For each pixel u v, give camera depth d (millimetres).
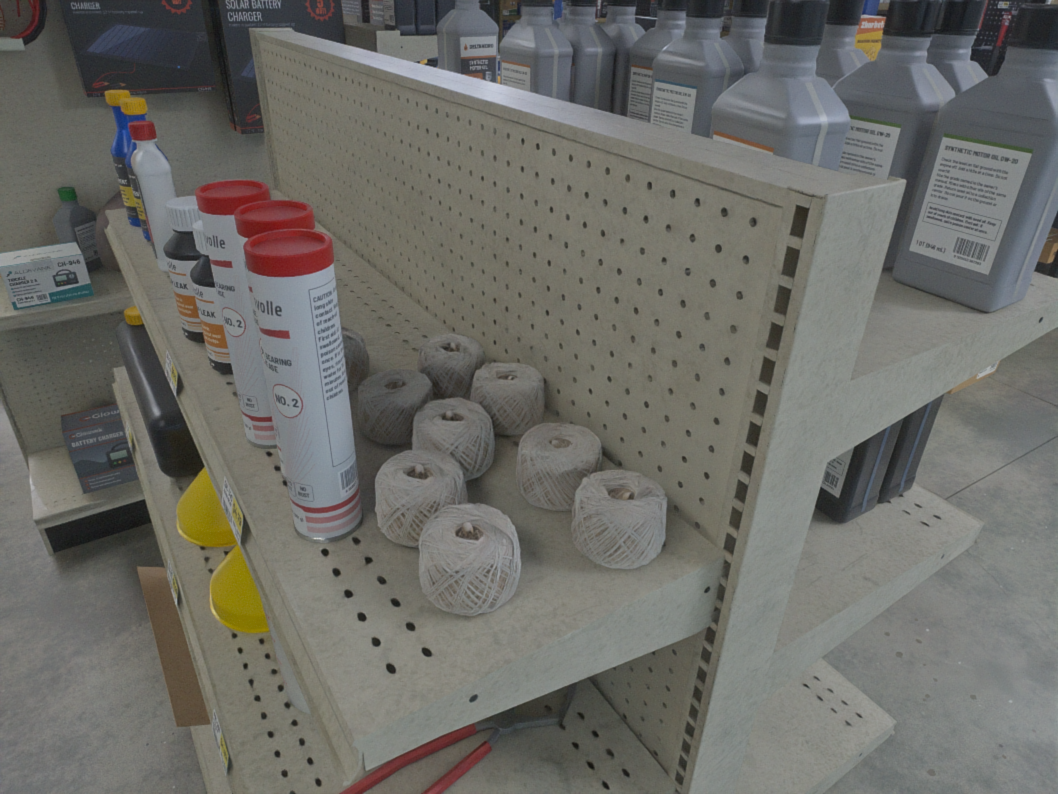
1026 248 651
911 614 2204
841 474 853
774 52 580
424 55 2273
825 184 440
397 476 564
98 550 2359
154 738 1796
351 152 1057
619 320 618
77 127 2197
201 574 958
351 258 1123
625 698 780
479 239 793
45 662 1981
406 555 562
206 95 2344
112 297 2119
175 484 1120
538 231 689
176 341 866
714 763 703
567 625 506
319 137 1161
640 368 610
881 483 881
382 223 1024
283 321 476
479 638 494
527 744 759
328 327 493
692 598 573
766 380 512
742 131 612
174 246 810
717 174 482
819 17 562
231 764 763
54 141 2182
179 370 807
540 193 670
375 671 469
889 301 694
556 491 593
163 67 2141
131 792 1679
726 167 481
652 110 962
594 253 624
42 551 2349
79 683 1927
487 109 705
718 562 570
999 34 3977
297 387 501
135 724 1828
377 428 677
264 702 795
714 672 623
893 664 2042
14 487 2627
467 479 636
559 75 1054
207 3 2237
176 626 1511
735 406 527
